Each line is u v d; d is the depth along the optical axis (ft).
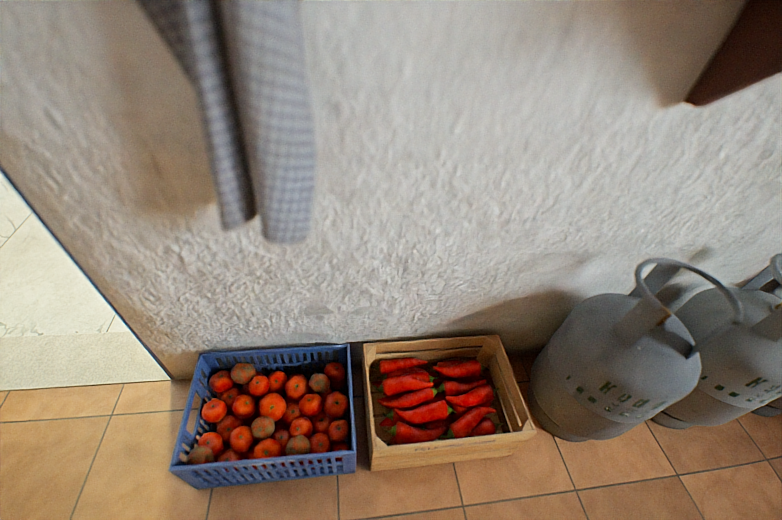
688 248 2.993
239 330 3.086
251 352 3.189
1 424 3.154
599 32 1.669
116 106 1.651
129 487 2.905
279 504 2.906
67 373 3.527
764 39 1.555
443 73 1.725
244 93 1.287
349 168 2.049
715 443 3.504
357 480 3.073
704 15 1.663
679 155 2.257
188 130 1.773
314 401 3.076
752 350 2.647
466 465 3.219
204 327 2.993
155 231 2.202
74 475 2.932
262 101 1.297
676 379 2.415
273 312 2.952
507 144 2.055
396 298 3.008
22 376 3.468
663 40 1.728
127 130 1.736
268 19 1.155
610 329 2.592
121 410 3.331
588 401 2.773
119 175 1.902
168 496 2.884
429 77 1.731
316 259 2.557
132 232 2.186
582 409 2.862
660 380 2.411
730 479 3.271
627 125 2.053
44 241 4.799
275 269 2.581
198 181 1.987
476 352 3.700
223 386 3.191
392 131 1.915
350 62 1.638
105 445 3.111
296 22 1.348
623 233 2.754
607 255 2.933
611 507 3.054
